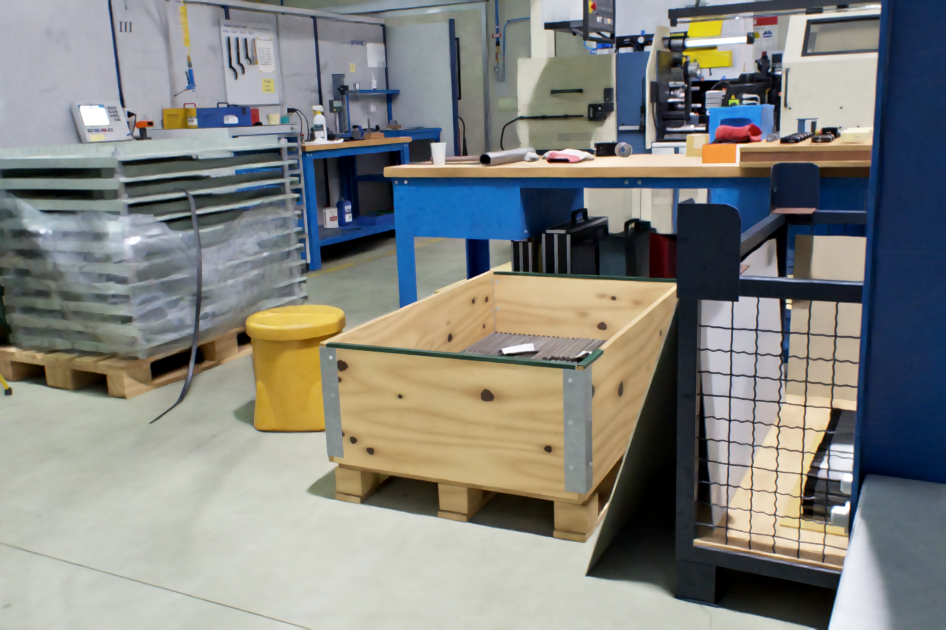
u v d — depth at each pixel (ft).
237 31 21.850
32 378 13.333
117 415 11.502
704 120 19.236
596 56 17.795
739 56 20.451
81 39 18.068
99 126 18.150
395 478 9.192
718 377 6.973
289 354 10.394
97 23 18.375
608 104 17.771
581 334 11.365
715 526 6.536
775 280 5.938
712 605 6.644
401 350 7.997
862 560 1.002
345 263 22.581
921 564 0.989
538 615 6.621
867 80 15.374
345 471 8.649
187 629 6.614
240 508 8.625
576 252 11.826
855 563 0.996
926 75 1.113
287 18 23.534
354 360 8.240
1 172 12.733
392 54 27.658
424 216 12.393
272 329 10.304
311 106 23.563
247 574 7.374
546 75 18.346
